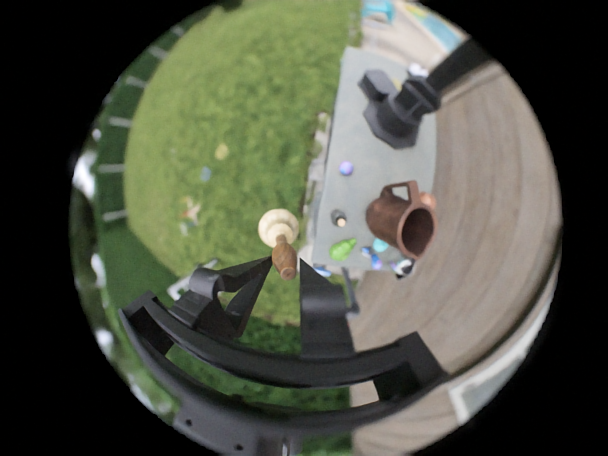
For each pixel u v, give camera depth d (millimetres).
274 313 1557
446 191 375
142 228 1497
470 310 148
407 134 235
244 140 881
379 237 252
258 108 792
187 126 775
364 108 240
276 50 447
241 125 850
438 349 184
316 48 460
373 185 311
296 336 1455
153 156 853
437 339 220
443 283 325
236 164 971
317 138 876
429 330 286
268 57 502
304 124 850
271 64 564
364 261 382
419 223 208
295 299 1391
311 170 945
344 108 246
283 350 1182
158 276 1265
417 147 258
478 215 203
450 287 281
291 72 629
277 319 1537
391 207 205
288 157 951
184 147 883
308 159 942
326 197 330
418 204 156
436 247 420
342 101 238
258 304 1515
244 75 598
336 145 286
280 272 83
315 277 72
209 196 1075
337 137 278
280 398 485
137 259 1134
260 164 950
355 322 1063
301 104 781
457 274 266
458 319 180
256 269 82
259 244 1209
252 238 1181
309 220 1063
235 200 1091
